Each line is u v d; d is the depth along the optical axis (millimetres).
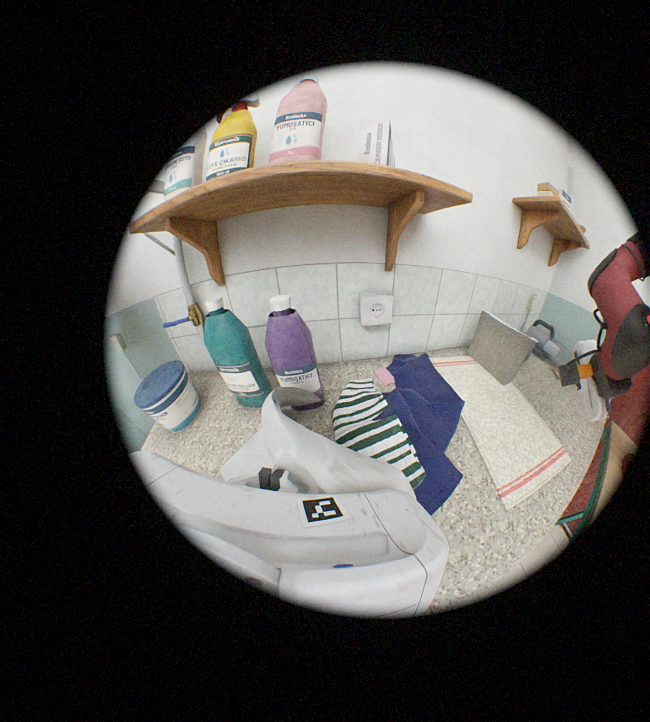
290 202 233
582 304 464
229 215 206
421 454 262
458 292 491
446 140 231
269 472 90
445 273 445
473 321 579
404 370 464
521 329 722
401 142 229
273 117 116
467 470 235
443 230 381
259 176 112
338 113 155
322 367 479
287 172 122
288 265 334
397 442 269
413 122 195
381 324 443
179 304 253
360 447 258
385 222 341
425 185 173
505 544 97
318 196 224
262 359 426
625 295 78
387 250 360
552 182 310
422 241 387
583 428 243
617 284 91
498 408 359
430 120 192
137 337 205
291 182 149
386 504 68
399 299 452
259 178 115
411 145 236
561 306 588
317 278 363
